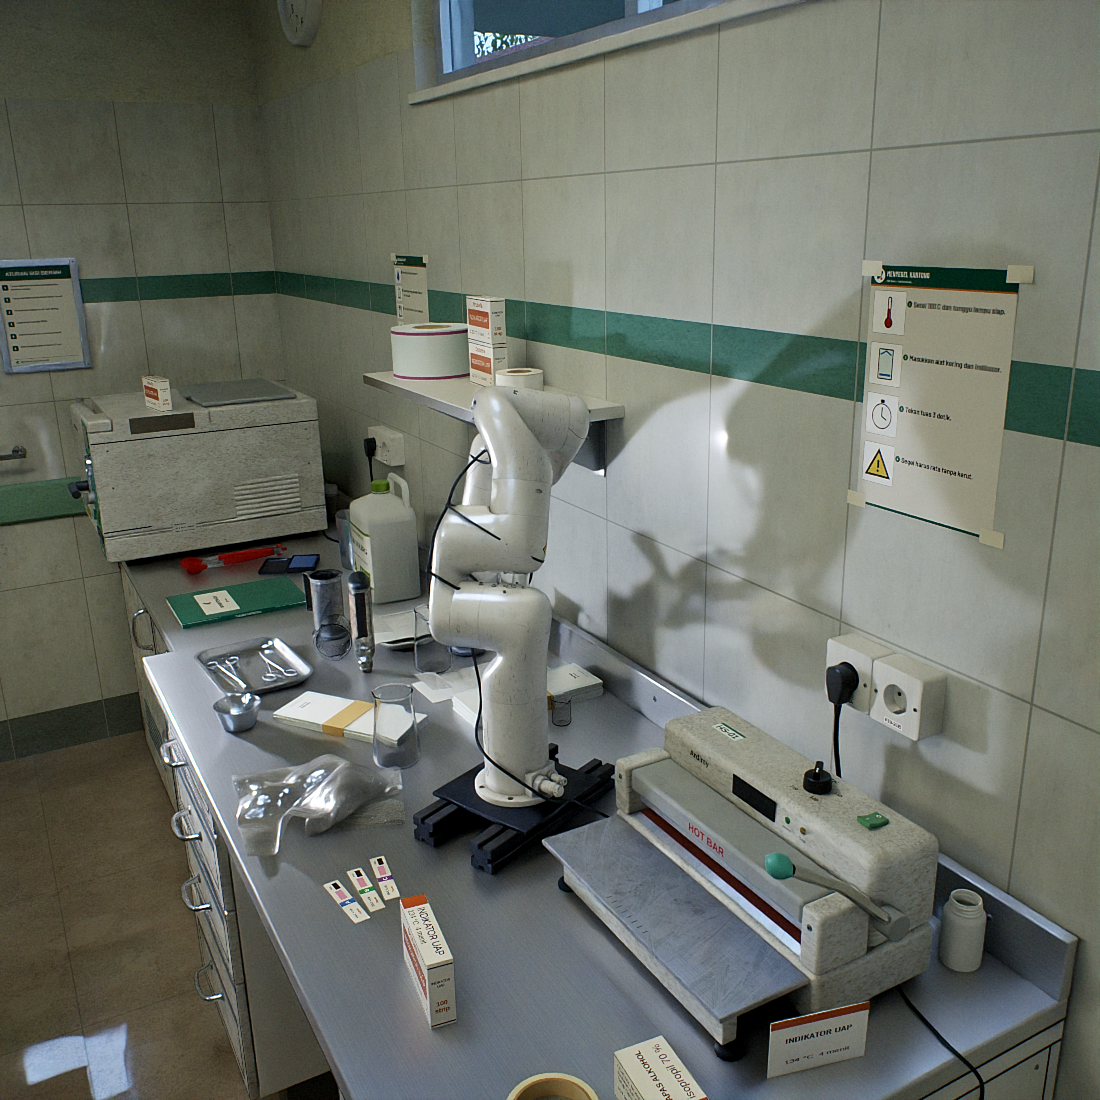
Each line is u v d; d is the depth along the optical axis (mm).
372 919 1351
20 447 3375
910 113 1197
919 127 1190
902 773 1380
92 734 3722
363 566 2527
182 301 3505
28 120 3166
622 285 1767
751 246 1469
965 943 1221
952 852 1326
